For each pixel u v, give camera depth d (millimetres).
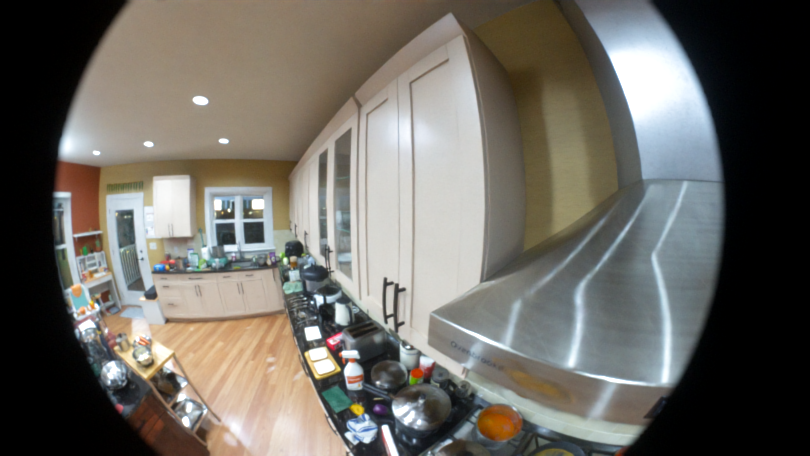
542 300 161
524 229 534
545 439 205
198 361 1063
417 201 518
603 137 297
